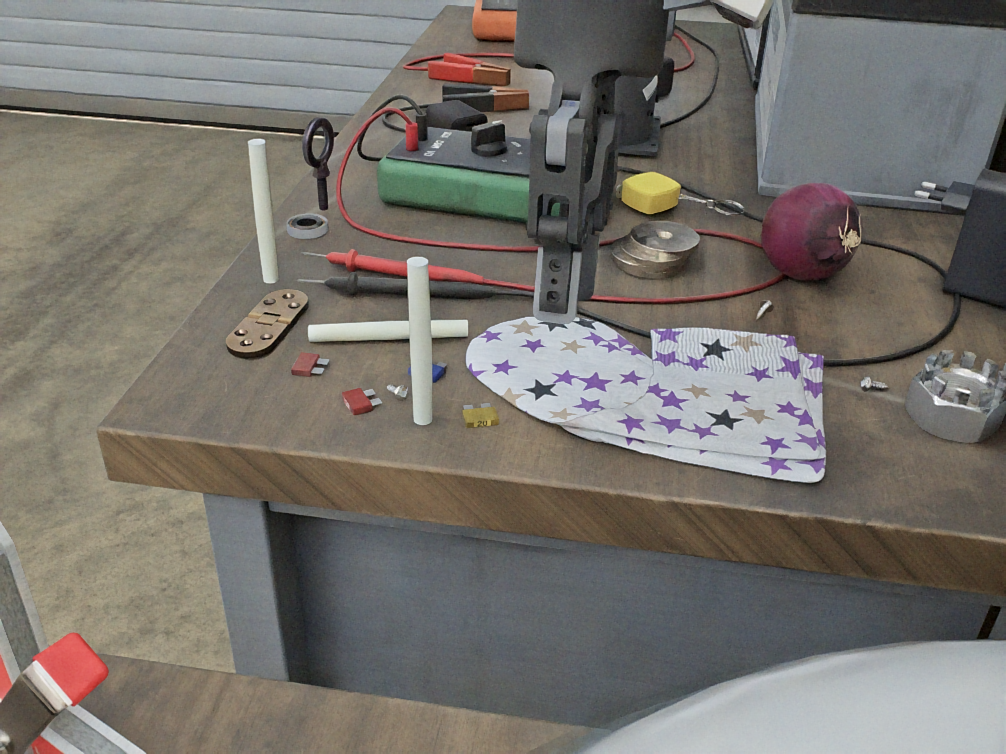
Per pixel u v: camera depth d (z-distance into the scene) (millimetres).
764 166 831
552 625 687
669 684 701
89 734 358
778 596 638
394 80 1070
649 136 917
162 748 388
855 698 154
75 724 362
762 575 631
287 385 593
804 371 612
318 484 552
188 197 2913
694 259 740
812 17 756
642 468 536
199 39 3206
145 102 3354
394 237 752
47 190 2932
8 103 3440
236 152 3207
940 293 705
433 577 680
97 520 1772
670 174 872
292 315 650
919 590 569
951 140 785
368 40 3120
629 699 716
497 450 546
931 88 767
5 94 3423
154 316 2355
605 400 579
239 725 397
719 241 765
